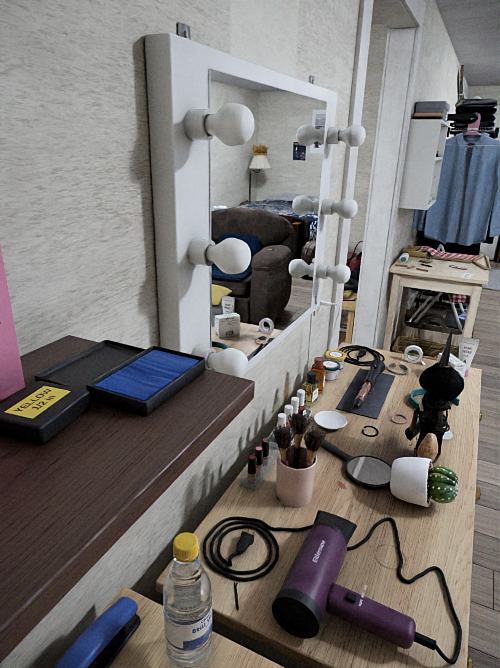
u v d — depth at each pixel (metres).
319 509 0.992
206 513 1.117
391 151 2.563
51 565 0.280
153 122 0.669
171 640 0.611
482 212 3.383
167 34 0.618
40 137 0.521
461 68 4.701
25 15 0.479
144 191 0.697
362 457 1.144
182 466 0.390
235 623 0.760
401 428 1.283
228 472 1.194
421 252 3.167
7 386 0.458
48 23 0.504
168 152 0.674
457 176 3.325
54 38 0.514
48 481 0.348
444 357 1.067
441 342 3.311
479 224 3.417
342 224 1.699
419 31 2.345
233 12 0.825
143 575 0.903
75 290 0.610
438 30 3.030
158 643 0.680
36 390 0.438
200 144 0.728
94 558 0.304
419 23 2.306
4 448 0.384
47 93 0.519
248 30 0.883
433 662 0.702
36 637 0.664
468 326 2.798
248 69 0.819
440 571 0.845
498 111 6.087
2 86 0.471
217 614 0.773
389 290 3.188
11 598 0.259
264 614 0.768
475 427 1.295
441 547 0.904
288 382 1.512
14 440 0.395
